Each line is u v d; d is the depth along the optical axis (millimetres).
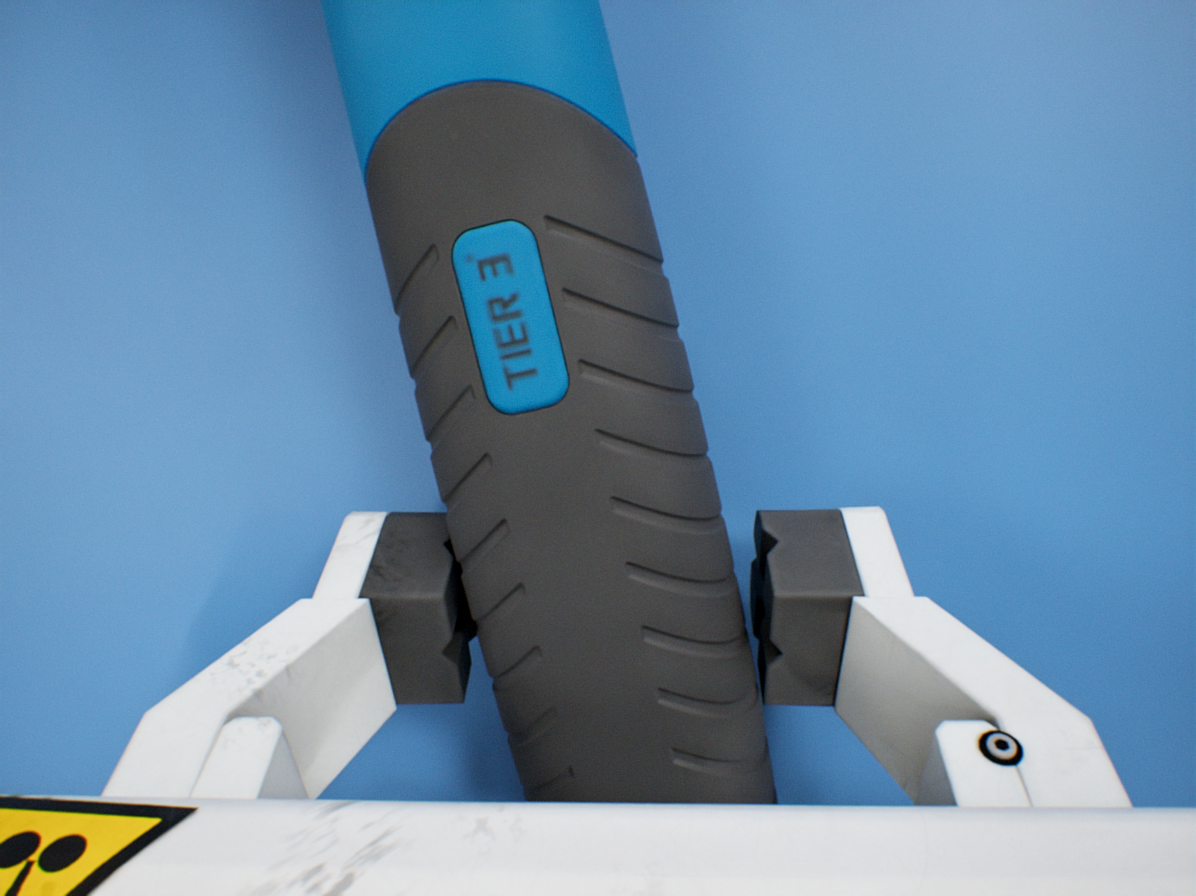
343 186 124
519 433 90
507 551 93
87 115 126
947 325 118
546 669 95
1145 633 120
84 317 130
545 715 97
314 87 123
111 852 65
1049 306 116
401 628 102
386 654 105
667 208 120
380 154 87
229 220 126
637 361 89
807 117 117
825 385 121
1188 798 123
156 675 136
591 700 95
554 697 95
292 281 126
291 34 122
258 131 124
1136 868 61
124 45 125
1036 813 66
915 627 91
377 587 100
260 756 81
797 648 101
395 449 128
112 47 125
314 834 67
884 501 122
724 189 119
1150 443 117
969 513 121
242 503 131
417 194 86
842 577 98
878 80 115
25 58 126
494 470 91
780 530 105
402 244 89
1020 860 62
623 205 89
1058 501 119
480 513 93
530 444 90
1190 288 114
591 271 87
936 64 114
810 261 119
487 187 85
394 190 87
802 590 97
